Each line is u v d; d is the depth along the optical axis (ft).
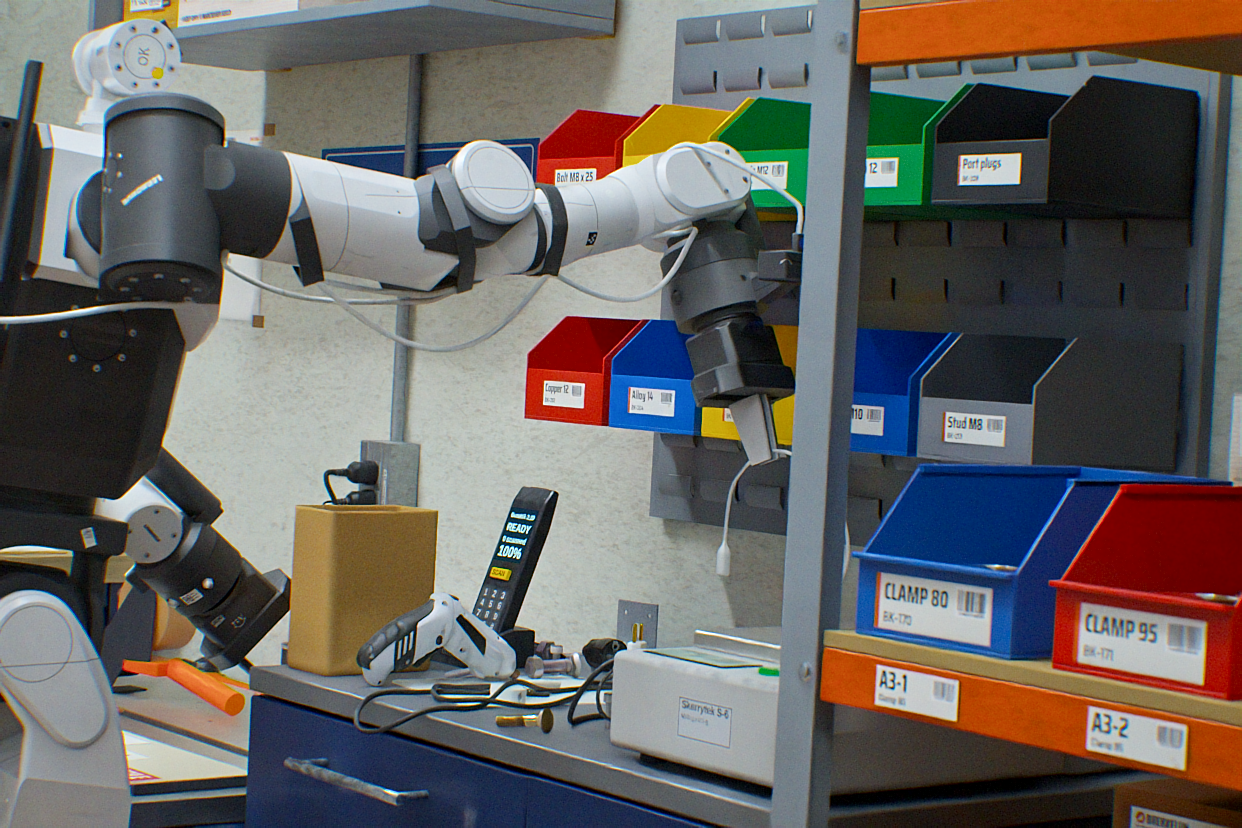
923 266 8.257
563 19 9.441
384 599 8.458
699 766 6.703
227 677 11.611
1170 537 5.680
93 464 6.872
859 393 7.546
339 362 11.272
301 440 11.518
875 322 8.431
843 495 6.114
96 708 6.945
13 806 6.922
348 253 6.675
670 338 8.663
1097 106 7.075
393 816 7.770
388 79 11.010
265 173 6.517
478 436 10.383
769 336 7.474
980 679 5.589
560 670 8.549
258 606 8.536
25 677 6.838
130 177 6.369
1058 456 7.055
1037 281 7.827
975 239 8.049
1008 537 6.283
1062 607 5.457
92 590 7.114
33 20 13.958
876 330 7.895
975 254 8.071
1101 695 5.311
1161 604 5.234
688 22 9.266
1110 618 5.344
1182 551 5.708
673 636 9.334
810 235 6.060
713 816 6.542
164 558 8.290
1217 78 7.314
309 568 8.408
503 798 7.306
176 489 8.284
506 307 10.248
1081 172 7.049
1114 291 7.577
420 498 10.717
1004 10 5.585
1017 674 5.503
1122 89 7.136
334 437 11.289
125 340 6.821
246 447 11.922
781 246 8.821
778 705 6.106
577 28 9.491
